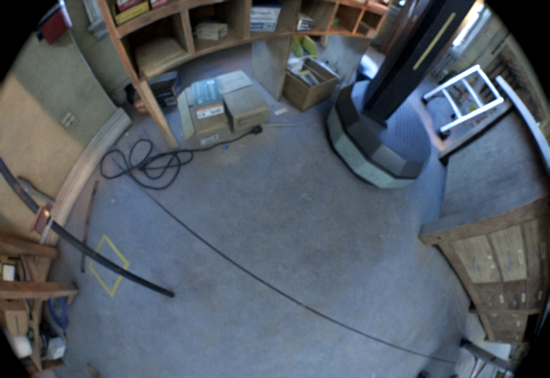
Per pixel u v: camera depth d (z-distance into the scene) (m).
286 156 0.843
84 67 0.337
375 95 0.557
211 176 0.782
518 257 0.237
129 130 0.806
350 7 0.479
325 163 0.856
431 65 0.308
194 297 0.645
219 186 0.774
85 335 0.469
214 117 0.731
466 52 0.816
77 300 0.522
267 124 0.882
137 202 0.714
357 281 0.725
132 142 0.785
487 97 1.015
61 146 0.449
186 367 0.544
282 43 0.593
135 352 0.520
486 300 0.505
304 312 0.673
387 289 0.725
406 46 0.317
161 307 0.612
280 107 0.922
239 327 0.632
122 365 0.474
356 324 0.671
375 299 0.708
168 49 0.387
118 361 0.476
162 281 0.644
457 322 0.685
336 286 0.712
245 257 0.710
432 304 0.717
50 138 0.362
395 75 0.426
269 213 0.766
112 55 0.532
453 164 0.817
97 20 0.248
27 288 0.191
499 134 0.391
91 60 0.437
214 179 0.780
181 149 0.802
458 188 0.680
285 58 0.648
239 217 0.749
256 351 0.608
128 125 0.810
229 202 0.761
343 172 0.854
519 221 0.215
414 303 0.713
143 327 0.570
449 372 0.549
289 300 0.681
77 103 0.423
